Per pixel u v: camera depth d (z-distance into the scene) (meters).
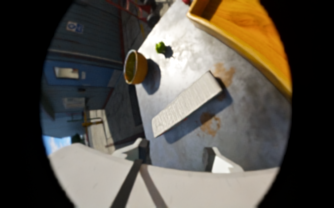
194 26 0.249
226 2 0.173
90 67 1.999
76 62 1.676
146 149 0.096
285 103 0.120
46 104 2.092
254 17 0.139
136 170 0.050
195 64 0.255
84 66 1.886
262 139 0.150
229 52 0.192
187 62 0.272
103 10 2.420
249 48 0.128
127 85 2.454
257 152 0.155
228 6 0.172
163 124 0.285
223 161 0.075
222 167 0.076
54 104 2.470
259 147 0.153
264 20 0.126
